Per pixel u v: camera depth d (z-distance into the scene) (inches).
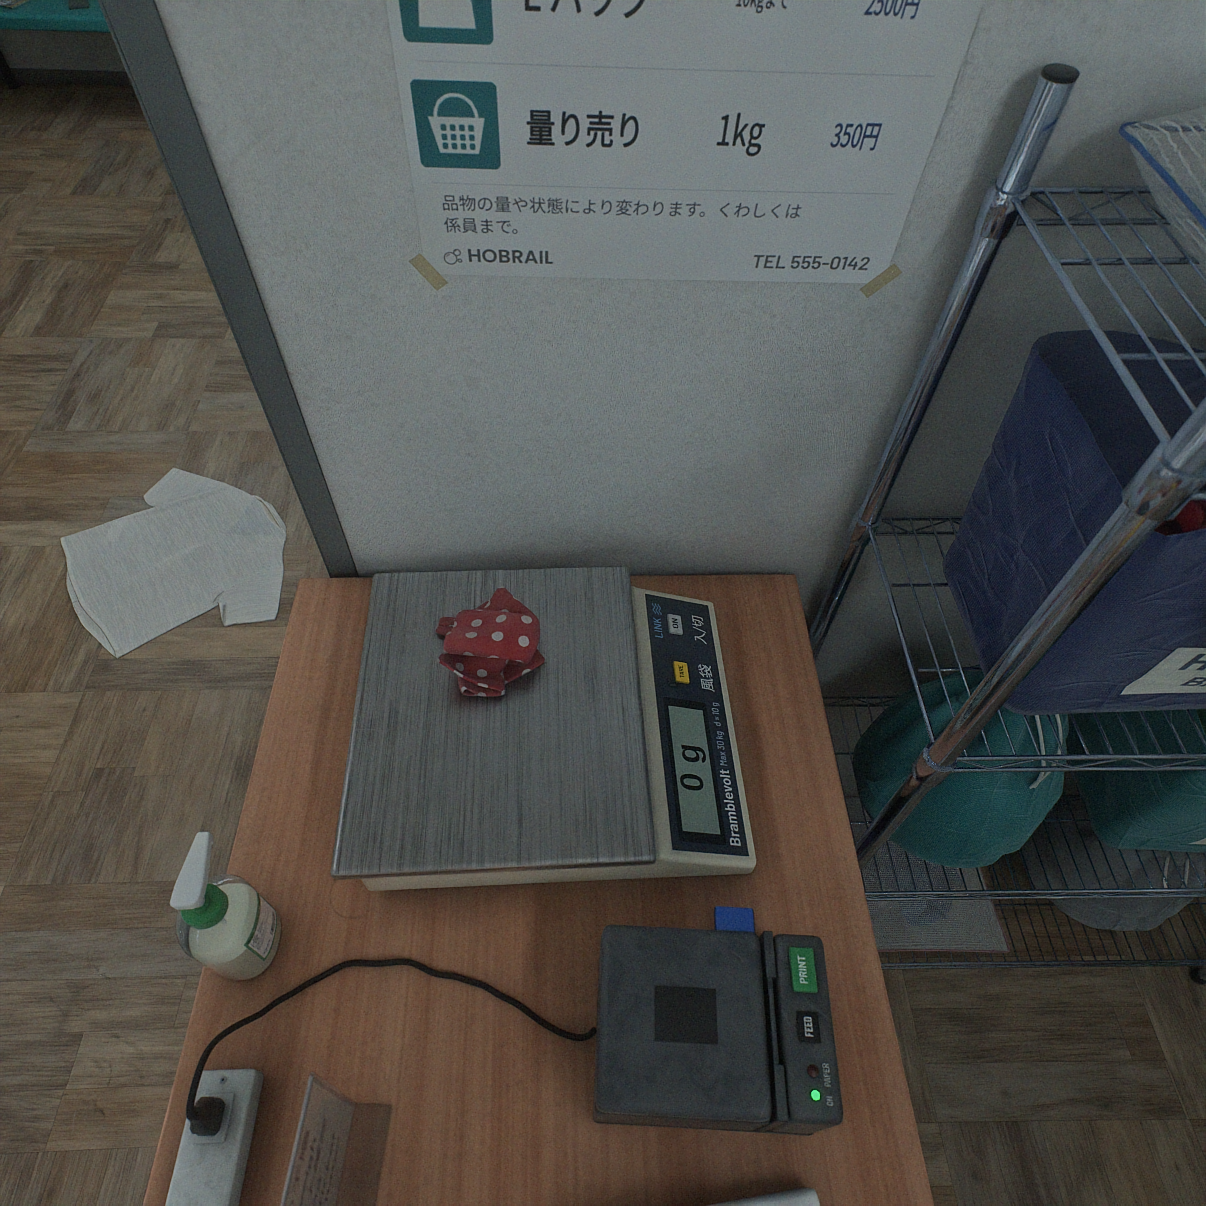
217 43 23.53
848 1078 29.36
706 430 35.63
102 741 74.92
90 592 84.33
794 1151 28.05
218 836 69.90
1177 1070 61.11
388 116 25.14
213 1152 26.77
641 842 30.24
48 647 80.76
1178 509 19.54
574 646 35.30
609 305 30.55
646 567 43.25
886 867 63.25
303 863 33.47
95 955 64.22
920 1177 27.72
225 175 26.46
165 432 99.09
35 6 132.04
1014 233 28.73
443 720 33.06
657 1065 25.29
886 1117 28.69
